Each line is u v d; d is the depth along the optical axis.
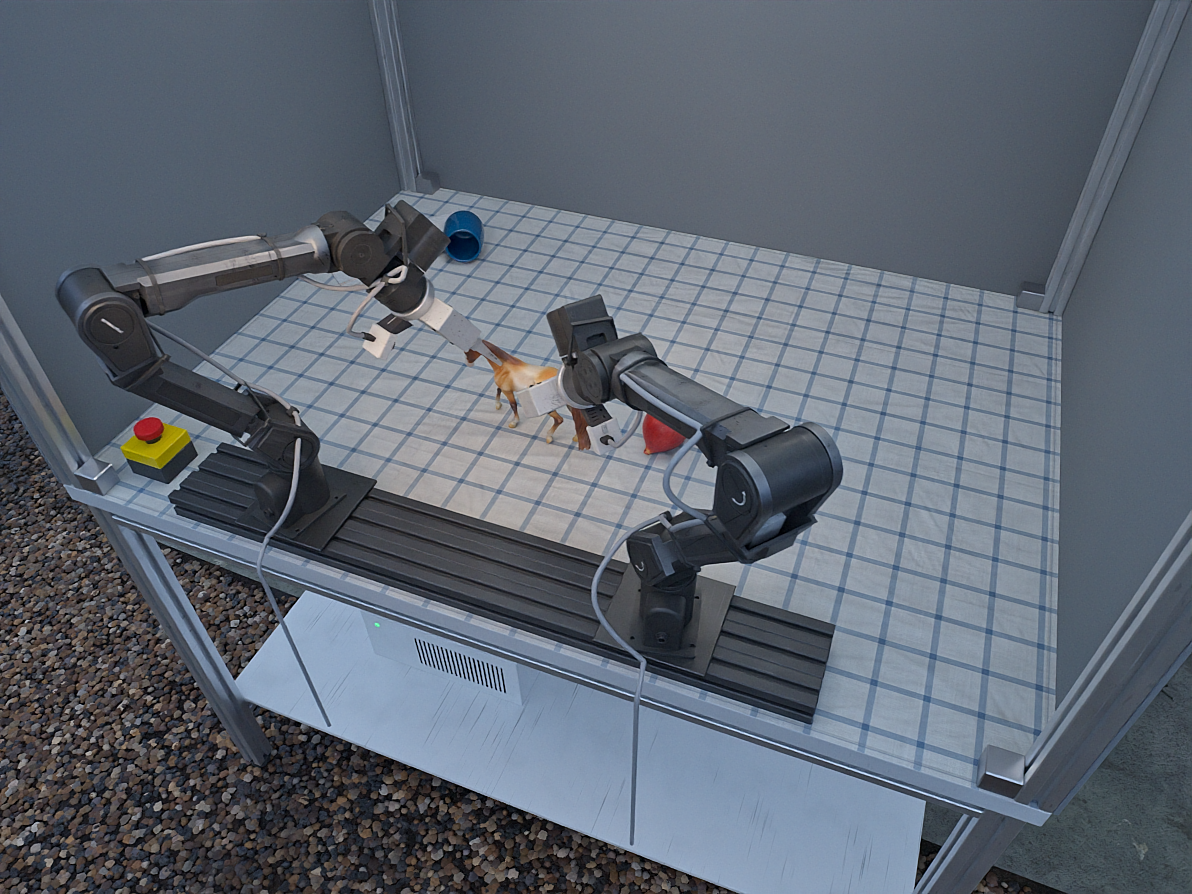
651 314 1.589
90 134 1.189
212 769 1.895
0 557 2.332
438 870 1.741
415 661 1.793
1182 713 1.977
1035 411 1.389
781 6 1.445
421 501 1.258
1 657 2.103
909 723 0.999
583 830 1.568
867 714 1.008
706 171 1.691
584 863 1.752
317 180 1.668
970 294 1.630
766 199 1.683
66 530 2.403
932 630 1.091
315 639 1.868
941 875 1.112
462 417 1.389
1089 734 0.828
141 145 1.272
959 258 1.618
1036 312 1.587
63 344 1.233
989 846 1.027
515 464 1.311
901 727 0.995
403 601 1.134
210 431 1.370
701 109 1.613
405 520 1.178
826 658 1.016
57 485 2.527
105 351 0.863
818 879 1.502
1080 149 1.419
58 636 2.147
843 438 1.347
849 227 1.658
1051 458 1.311
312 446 1.100
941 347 1.512
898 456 1.317
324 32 1.581
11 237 1.119
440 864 1.749
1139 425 0.973
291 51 1.514
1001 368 1.469
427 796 1.855
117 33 1.188
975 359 1.487
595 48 1.610
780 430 0.715
